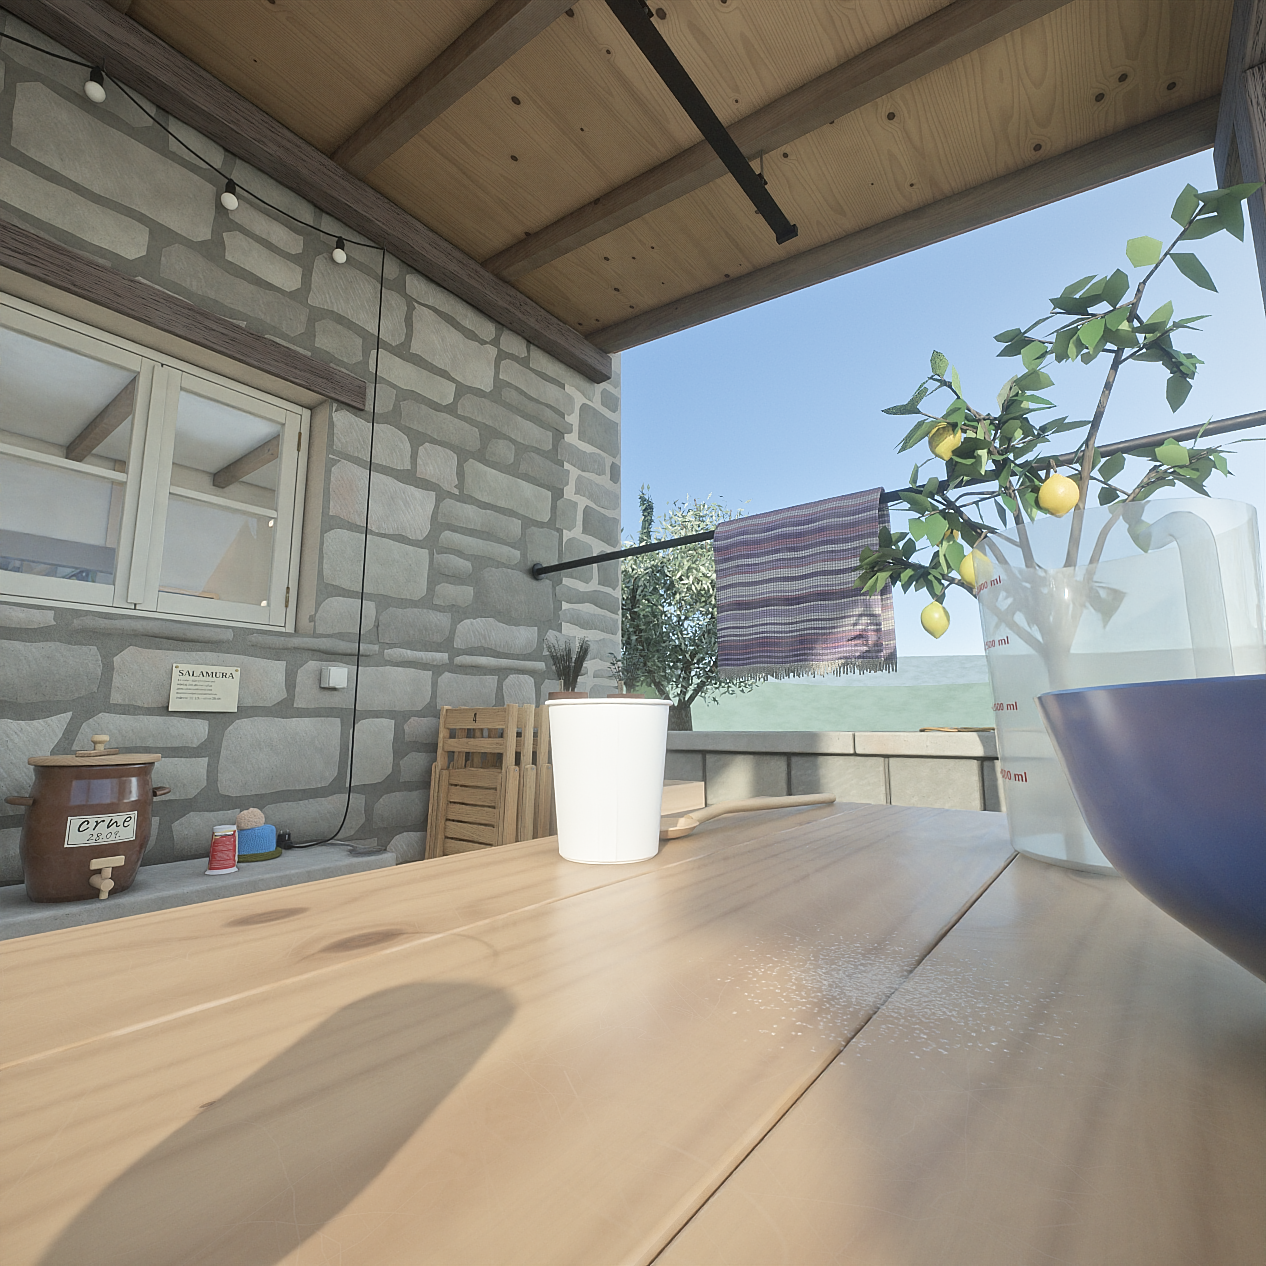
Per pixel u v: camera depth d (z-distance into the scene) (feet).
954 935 0.773
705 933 0.784
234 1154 0.380
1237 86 5.133
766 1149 0.383
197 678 5.975
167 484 6.333
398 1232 0.321
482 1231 0.322
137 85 5.961
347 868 5.689
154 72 5.868
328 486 7.215
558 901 0.930
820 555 6.725
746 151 6.694
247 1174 0.363
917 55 5.587
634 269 9.207
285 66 6.466
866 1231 0.321
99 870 4.454
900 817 1.772
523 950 0.726
